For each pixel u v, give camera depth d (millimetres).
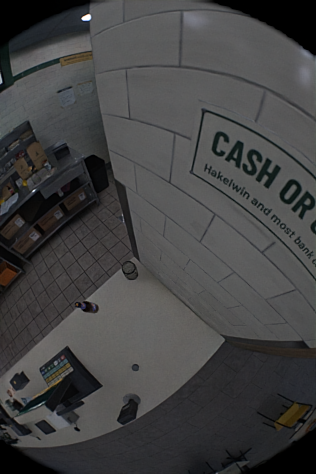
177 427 876
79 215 2238
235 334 542
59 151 1532
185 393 1147
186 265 463
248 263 246
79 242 2023
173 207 316
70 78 984
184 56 77
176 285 694
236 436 594
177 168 232
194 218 289
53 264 1870
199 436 740
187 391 1159
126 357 678
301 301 174
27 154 1281
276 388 943
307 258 133
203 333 734
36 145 1216
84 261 1896
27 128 1135
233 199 188
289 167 99
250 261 239
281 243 162
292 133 74
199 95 115
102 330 745
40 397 288
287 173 105
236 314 414
